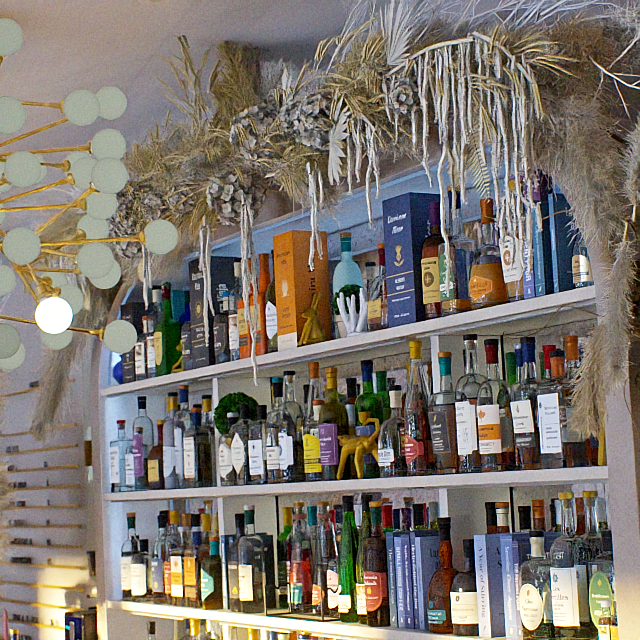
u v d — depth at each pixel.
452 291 3.690
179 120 4.966
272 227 4.507
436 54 3.373
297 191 3.961
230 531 4.938
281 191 4.392
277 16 4.270
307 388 4.672
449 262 3.275
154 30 4.344
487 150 3.586
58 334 4.209
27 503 7.164
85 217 4.378
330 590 4.343
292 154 3.985
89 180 4.132
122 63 4.660
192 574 4.930
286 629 4.396
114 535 5.561
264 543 4.815
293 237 4.389
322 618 4.200
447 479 3.673
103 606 5.532
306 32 4.433
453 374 3.892
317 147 3.869
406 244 3.853
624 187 3.246
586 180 2.969
